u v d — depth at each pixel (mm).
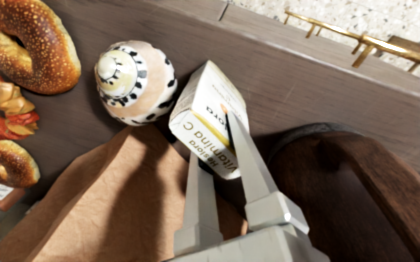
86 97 241
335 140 141
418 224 82
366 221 122
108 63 143
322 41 579
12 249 176
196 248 92
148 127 238
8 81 244
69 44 192
